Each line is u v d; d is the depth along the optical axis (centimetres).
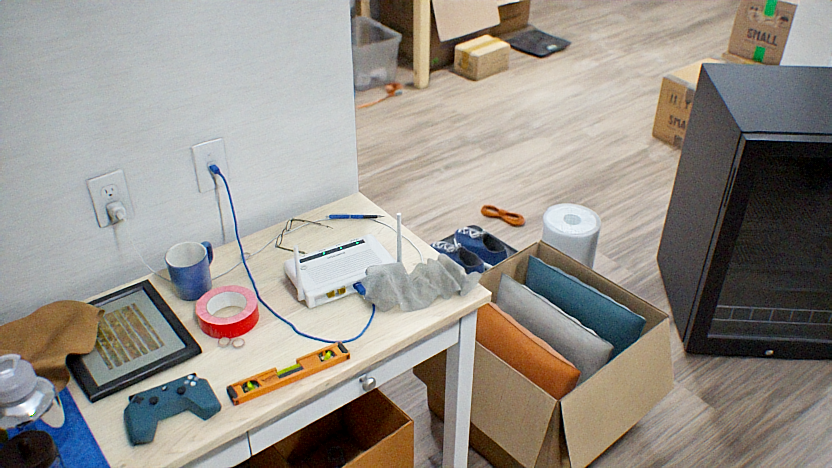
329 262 166.0
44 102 140.7
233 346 149.6
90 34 140.1
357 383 153.7
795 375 246.5
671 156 359.3
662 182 340.6
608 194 332.4
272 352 148.9
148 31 146.4
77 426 133.4
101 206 156.8
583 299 217.6
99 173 153.7
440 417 230.1
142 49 147.3
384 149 362.9
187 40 152.1
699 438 225.8
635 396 203.5
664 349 208.9
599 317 214.0
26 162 143.8
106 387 138.6
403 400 236.9
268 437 144.5
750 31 367.1
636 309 215.7
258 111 169.9
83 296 164.6
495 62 427.7
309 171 186.9
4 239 148.1
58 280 159.2
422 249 176.1
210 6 151.7
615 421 199.5
